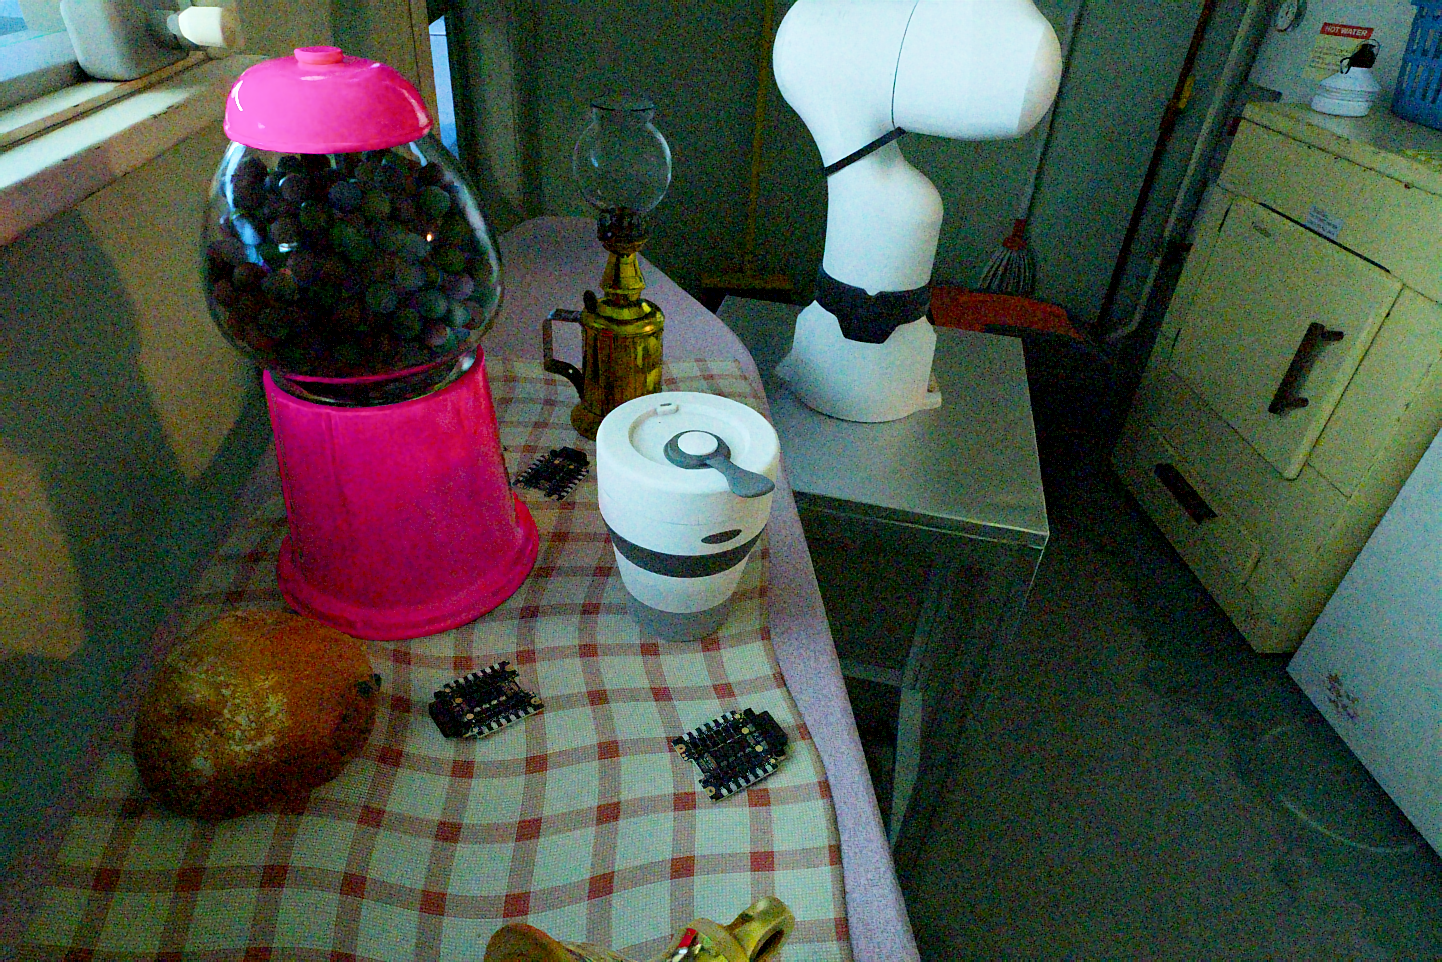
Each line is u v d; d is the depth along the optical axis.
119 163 0.466
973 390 0.996
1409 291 1.394
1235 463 1.791
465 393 0.446
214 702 0.365
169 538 0.583
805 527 0.840
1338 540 1.559
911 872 1.115
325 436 0.423
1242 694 1.676
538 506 0.582
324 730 0.382
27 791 0.449
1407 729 1.425
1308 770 1.536
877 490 0.822
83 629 0.492
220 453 0.655
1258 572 1.722
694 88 2.323
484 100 2.187
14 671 0.439
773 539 0.568
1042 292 2.734
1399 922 1.314
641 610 0.483
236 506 0.566
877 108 0.772
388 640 0.475
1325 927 1.300
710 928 0.301
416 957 0.339
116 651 0.524
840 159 0.803
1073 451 1.911
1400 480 1.486
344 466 0.431
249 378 0.704
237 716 0.366
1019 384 1.015
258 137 0.356
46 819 0.381
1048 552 2.007
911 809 1.048
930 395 0.960
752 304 1.159
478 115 2.206
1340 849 1.410
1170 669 1.721
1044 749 1.543
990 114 0.739
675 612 0.469
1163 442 2.025
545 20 2.206
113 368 0.519
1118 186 2.551
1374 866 1.388
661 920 0.357
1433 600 1.381
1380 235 1.449
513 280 0.892
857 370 0.902
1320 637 1.604
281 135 0.353
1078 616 1.834
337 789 0.398
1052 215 2.590
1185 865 1.370
